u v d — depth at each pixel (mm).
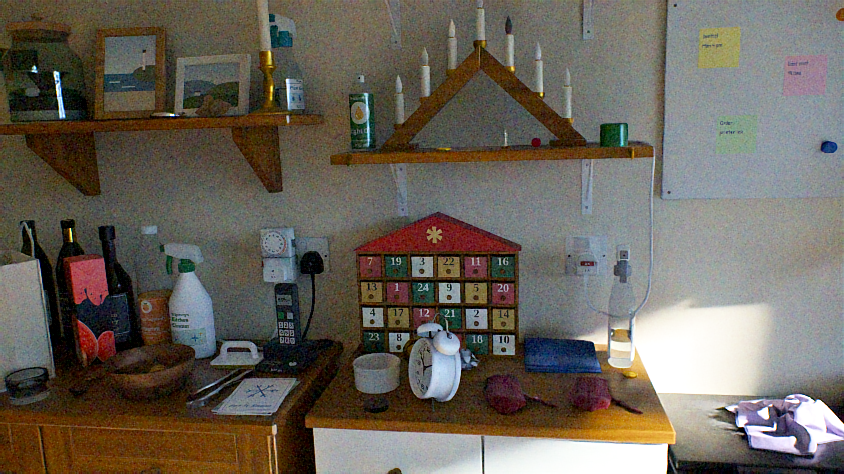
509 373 1284
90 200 1571
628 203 1371
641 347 1422
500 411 1105
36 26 1335
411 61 1389
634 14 1302
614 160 1360
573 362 1310
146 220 1557
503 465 1096
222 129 1484
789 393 1390
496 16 1345
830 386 1373
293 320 1350
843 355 1358
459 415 1110
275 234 1445
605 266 1394
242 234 1524
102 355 1415
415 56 1386
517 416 1099
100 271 1392
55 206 1589
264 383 1260
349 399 1189
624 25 1309
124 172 1543
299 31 1416
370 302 1394
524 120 1374
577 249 1397
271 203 1498
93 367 1395
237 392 1221
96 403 1210
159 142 1515
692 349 1405
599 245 1388
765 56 1267
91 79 1513
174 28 1459
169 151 1515
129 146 1529
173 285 1577
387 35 1387
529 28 1339
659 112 1328
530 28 1339
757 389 1399
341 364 1544
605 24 1314
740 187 1319
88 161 1517
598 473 1072
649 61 1314
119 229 1572
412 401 1172
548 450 1078
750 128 1294
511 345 1361
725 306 1378
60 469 1217
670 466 1127
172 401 1207
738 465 1083
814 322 1355
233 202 1513
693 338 1401
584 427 1052
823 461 1082
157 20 1462
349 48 1405
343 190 1465
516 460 1091
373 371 1195
